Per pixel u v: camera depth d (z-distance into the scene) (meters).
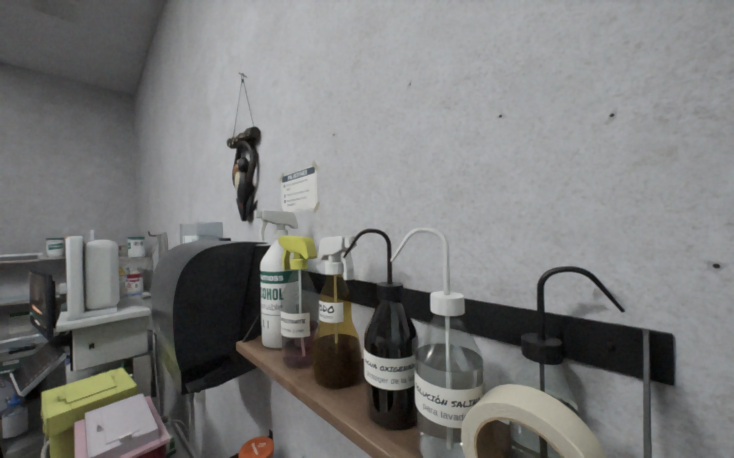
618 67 0.265
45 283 1.395
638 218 0.257
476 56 0.361
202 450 1.312
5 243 2.377
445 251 0.298
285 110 0.712
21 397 1.381
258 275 0.753
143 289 2.474
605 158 0.273
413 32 0.430
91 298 1.126
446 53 0.391
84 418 0.830
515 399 0.228
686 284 0.237
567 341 0.293
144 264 2.215
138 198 2.878
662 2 0.244
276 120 0.746
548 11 0.304
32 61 2.377
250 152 0.818
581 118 0.285
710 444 0.229
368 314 0.510
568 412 0.220
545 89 0.307
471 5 0.365
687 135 0.235
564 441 0.198
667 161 0.243
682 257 0.238
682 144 0.237
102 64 2.439
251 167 0.808
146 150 2.428
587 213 0.283
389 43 0.464
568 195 0.294
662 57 0.244
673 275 0.242
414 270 0.436
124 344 1.211
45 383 1.479
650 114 0.250
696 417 0.234
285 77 0.709
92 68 2.495
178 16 1.515
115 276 1.181
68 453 0.811
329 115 0.583
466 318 0.371
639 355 0.254
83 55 2.311
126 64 2.447
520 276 0.328
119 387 0.919
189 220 1.416
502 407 0.227
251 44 0.852
